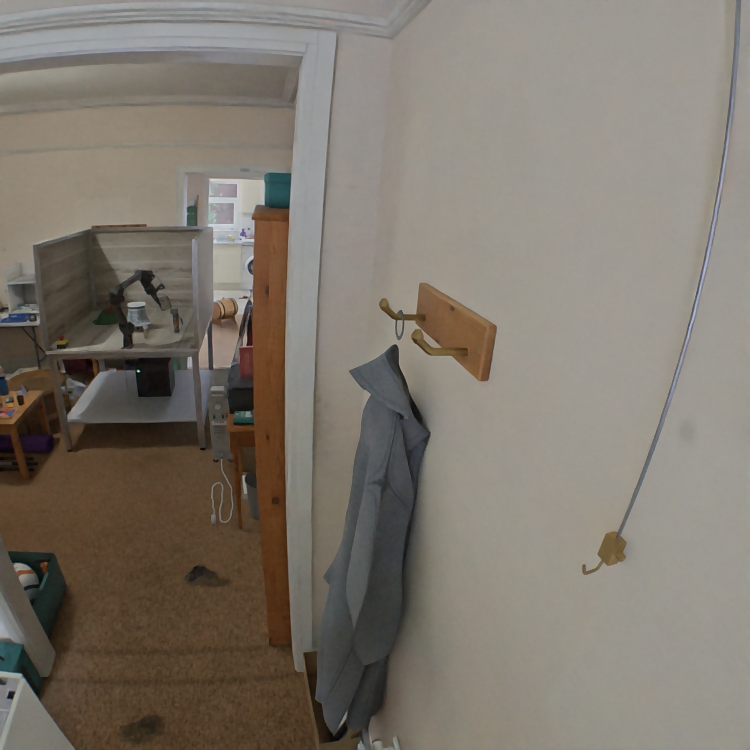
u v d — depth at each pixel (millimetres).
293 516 1465
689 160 292
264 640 1931
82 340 3046
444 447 782
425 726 861
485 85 592
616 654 366
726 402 278
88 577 2075
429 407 849
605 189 388
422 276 872
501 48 539
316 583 1621
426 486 867
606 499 400
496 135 576
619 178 369
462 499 712
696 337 303
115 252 3682
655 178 328
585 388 433
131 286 3832
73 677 1532
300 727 1547
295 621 1660
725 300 276
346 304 1260
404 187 963
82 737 1299
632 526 365
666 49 291
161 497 2803
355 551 856
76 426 3455
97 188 3895
